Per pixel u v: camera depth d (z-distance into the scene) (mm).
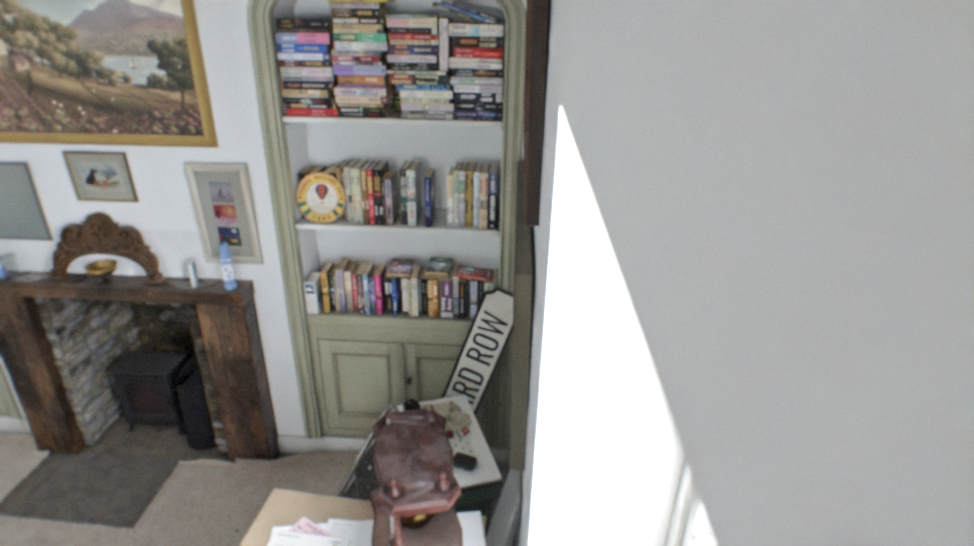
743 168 174
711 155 203
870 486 107
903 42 102
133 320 3613
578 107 648
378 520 1575
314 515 1726
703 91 215
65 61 2422
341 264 2874
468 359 2876
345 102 2475
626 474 1234
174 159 2595
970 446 84
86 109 2507
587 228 1007
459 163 2728
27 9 2338
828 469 122
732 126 184
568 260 1035
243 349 2851
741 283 173
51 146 2602
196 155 2582
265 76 2405
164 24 2336
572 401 1162
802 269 137
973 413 84
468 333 2832
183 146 2537
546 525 1310
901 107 103
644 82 315
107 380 3391
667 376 249
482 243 3005
